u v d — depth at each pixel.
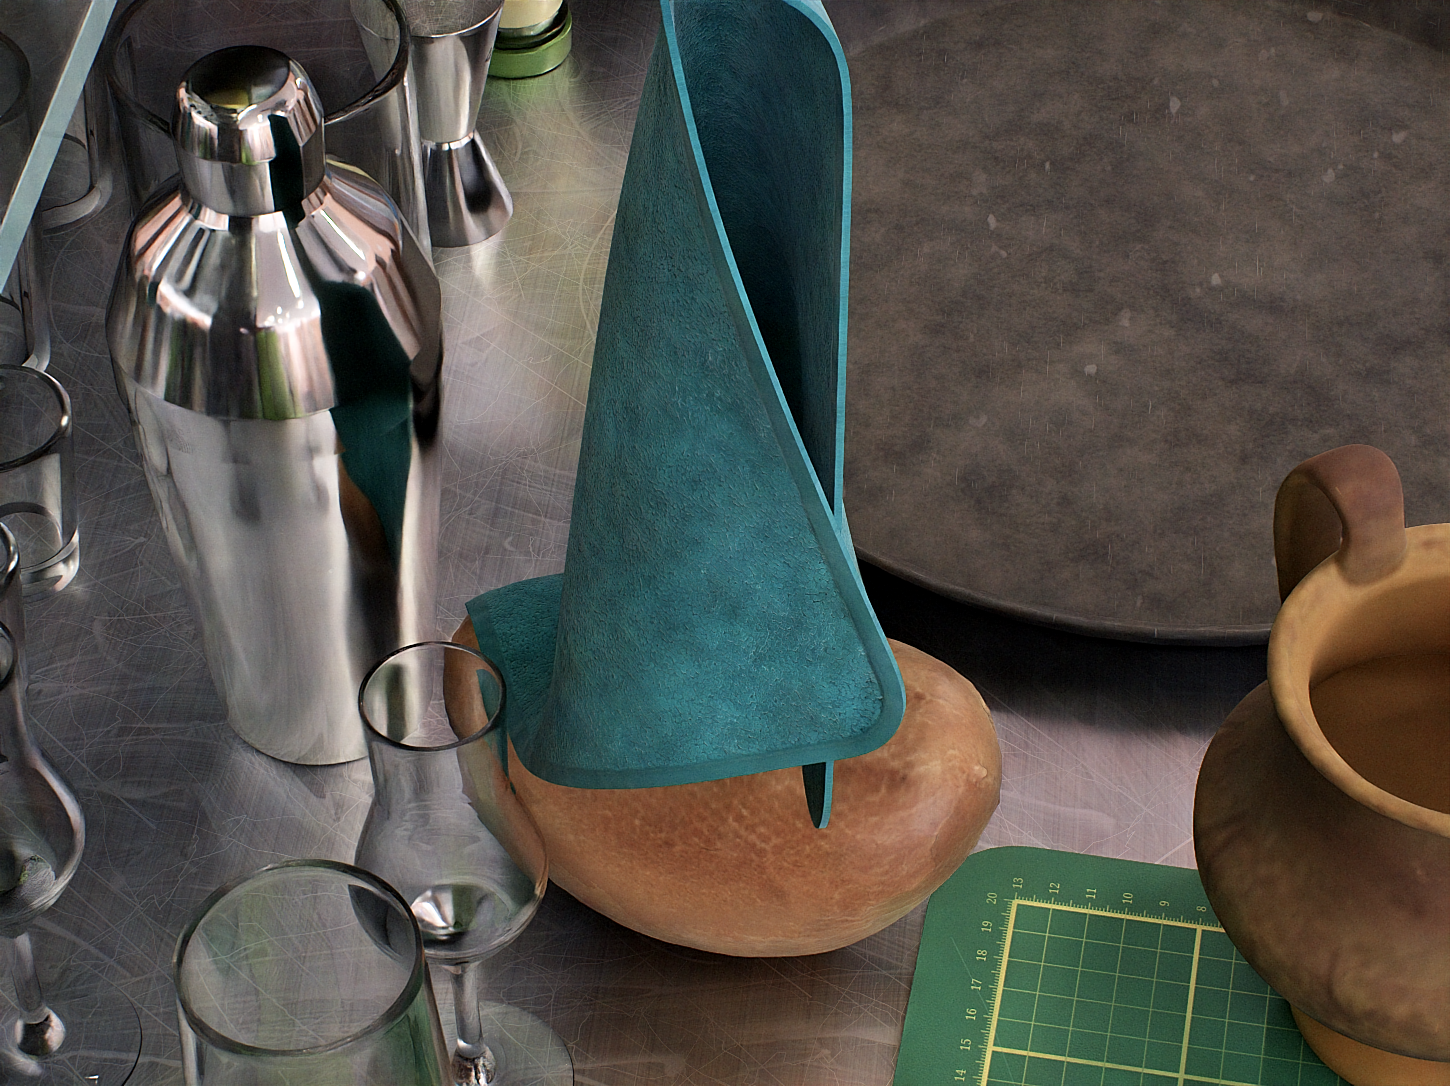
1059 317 1.094
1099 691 0.983
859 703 0.769
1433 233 1.121
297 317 0.845
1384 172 1.144
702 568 0.767
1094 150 1.155
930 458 1.048
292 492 0.875
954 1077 0.883
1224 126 1.163
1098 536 1.023
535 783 0.878
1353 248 1.116
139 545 1.031
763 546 0.755
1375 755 0.900
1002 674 0.989
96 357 1.093
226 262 0.844
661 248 0.732
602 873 0.878
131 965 0.917
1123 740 0.970
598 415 0.778
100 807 0.957
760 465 0.742
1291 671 0.813
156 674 0.993
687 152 0.707
